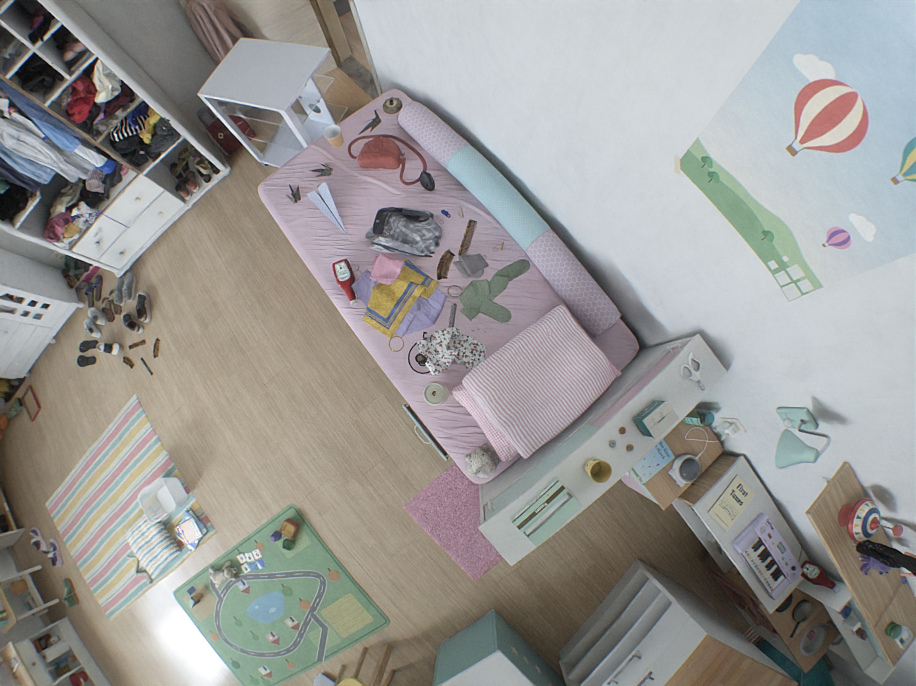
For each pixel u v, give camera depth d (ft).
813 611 4.303
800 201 1.923
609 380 4.549
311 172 5.991
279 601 6.575
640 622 4.951
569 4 2.365
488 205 5.430
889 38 0.913
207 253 7.870
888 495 2.332
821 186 1.718
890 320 1.722
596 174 3.772
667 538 6.464
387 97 6.171
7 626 5.156
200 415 7.285
